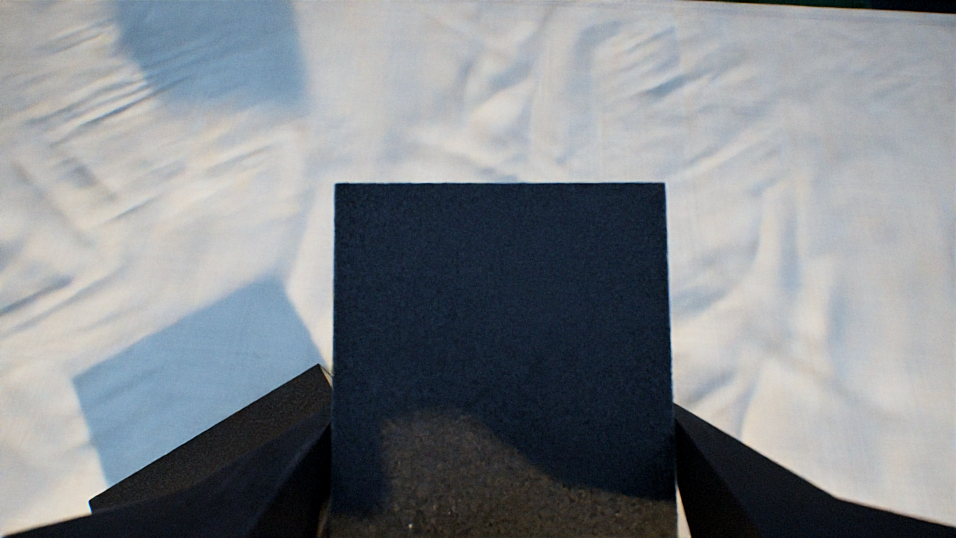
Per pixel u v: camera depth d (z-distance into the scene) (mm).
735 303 279
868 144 321
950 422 253
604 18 367
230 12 371
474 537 118
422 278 122
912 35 358
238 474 101
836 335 271
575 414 121
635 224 124
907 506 238
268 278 286
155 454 249
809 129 326
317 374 238
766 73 345
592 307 123
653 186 125
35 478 245
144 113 334
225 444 226
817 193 307
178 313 278
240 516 88
